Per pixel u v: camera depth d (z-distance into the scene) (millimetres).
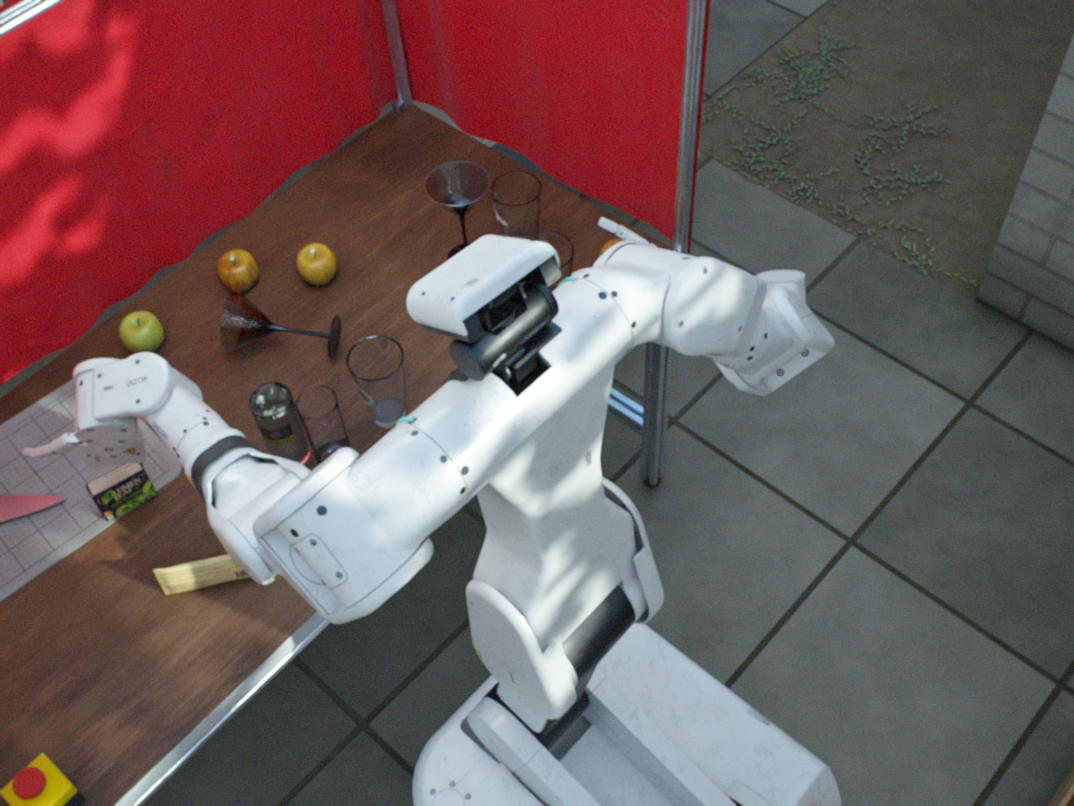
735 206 3191
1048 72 3474
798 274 1773
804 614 2454
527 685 1461
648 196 2093
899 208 3163
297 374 1970
